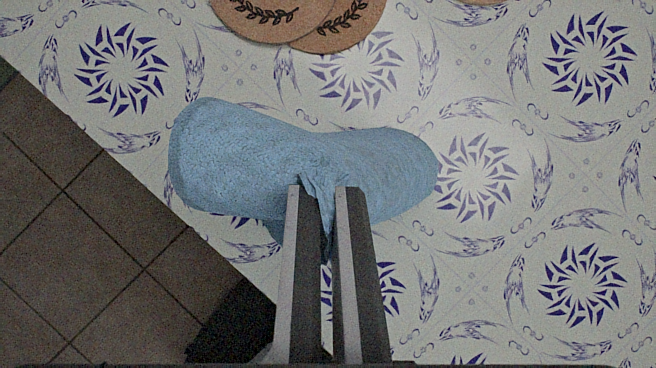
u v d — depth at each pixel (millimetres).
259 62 313
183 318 1156
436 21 311
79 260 1138
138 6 309
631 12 312
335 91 316
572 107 318
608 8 311
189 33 311
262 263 328
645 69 316
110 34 310
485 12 311
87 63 312
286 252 96
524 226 327
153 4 309
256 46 312
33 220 1129
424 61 314
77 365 60
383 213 192
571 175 323
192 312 1155
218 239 326
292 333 78
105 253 1137
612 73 316
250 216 139
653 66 316
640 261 330
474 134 320
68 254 1137
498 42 313
